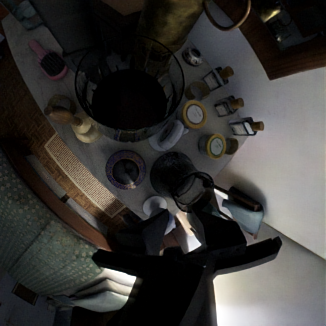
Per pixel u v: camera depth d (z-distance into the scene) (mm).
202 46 276
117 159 240
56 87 206
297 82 133
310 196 227
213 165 352
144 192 306
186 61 276
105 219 1159
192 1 53
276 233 545
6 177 421
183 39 118
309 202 237
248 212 525
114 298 519
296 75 125
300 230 321
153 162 300
